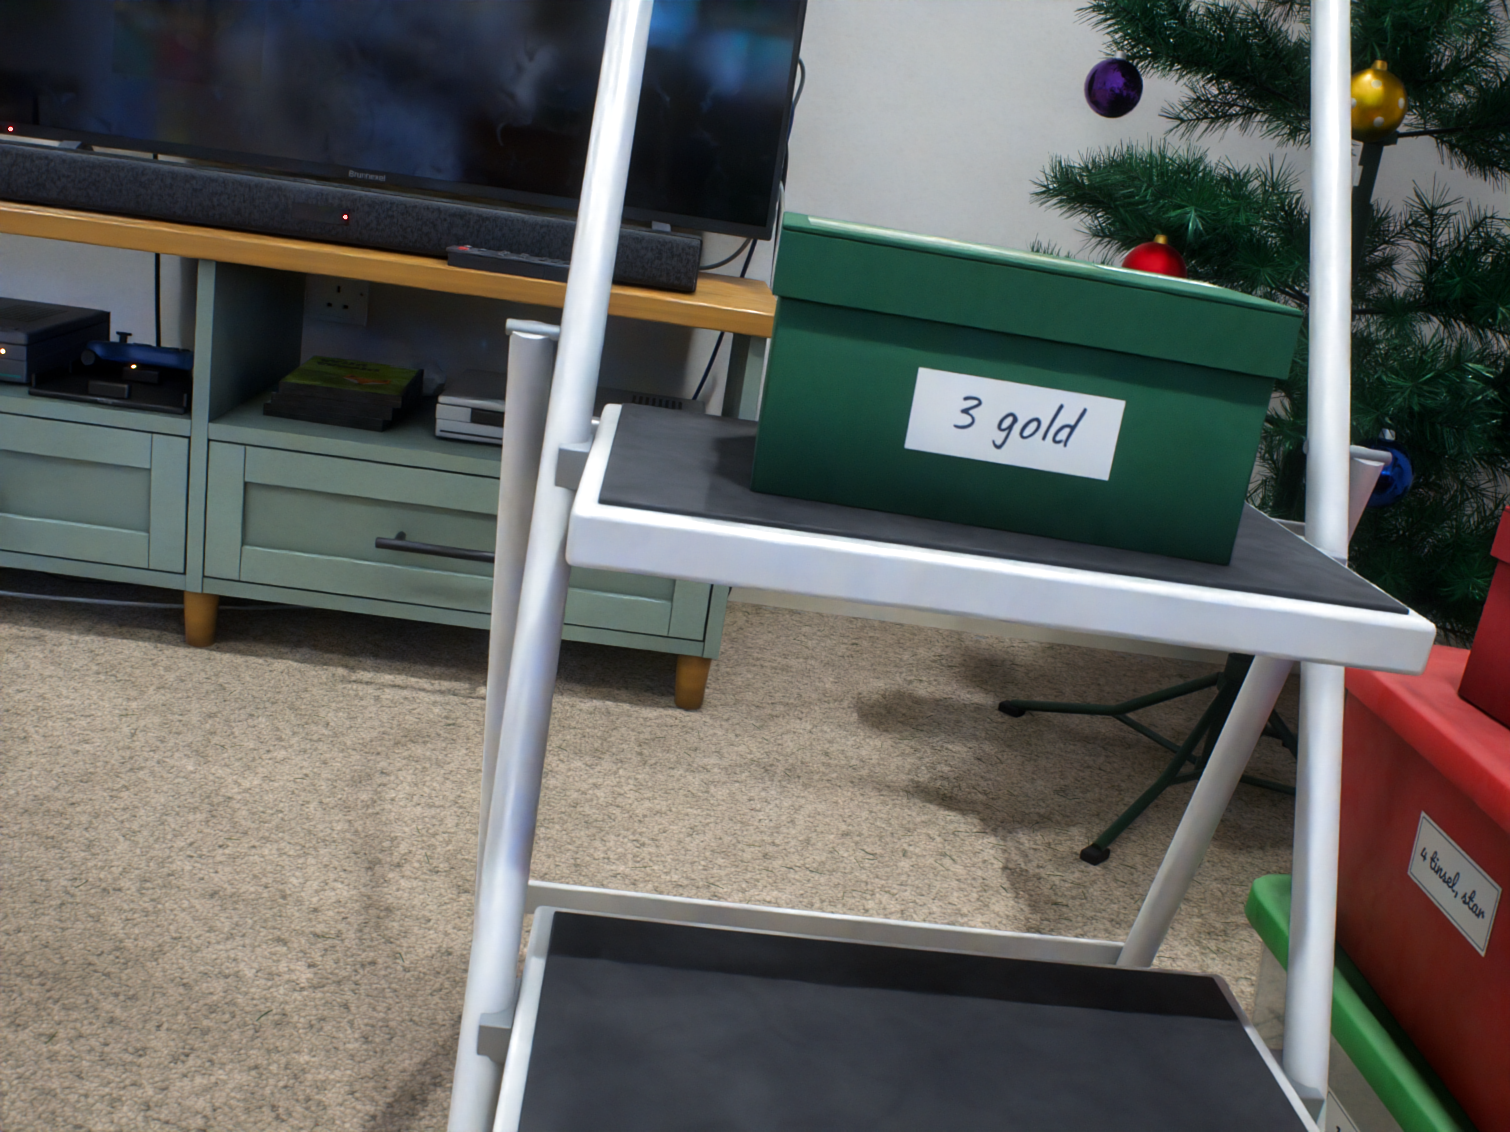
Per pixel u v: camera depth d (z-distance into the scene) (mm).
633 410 746
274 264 1391
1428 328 1961
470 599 1530
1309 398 739
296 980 992
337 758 1341
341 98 1590
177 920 1037
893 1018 654
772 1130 563
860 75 1819
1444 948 735
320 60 1576
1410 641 585
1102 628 575
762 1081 593
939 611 570
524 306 1887
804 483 605
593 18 1579
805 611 2019
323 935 1052
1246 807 1570
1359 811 847
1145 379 589
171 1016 928
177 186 1414
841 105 1830
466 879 1166
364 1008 974
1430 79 1158
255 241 1384
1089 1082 626
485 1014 617
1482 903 700
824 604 2023
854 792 1453
